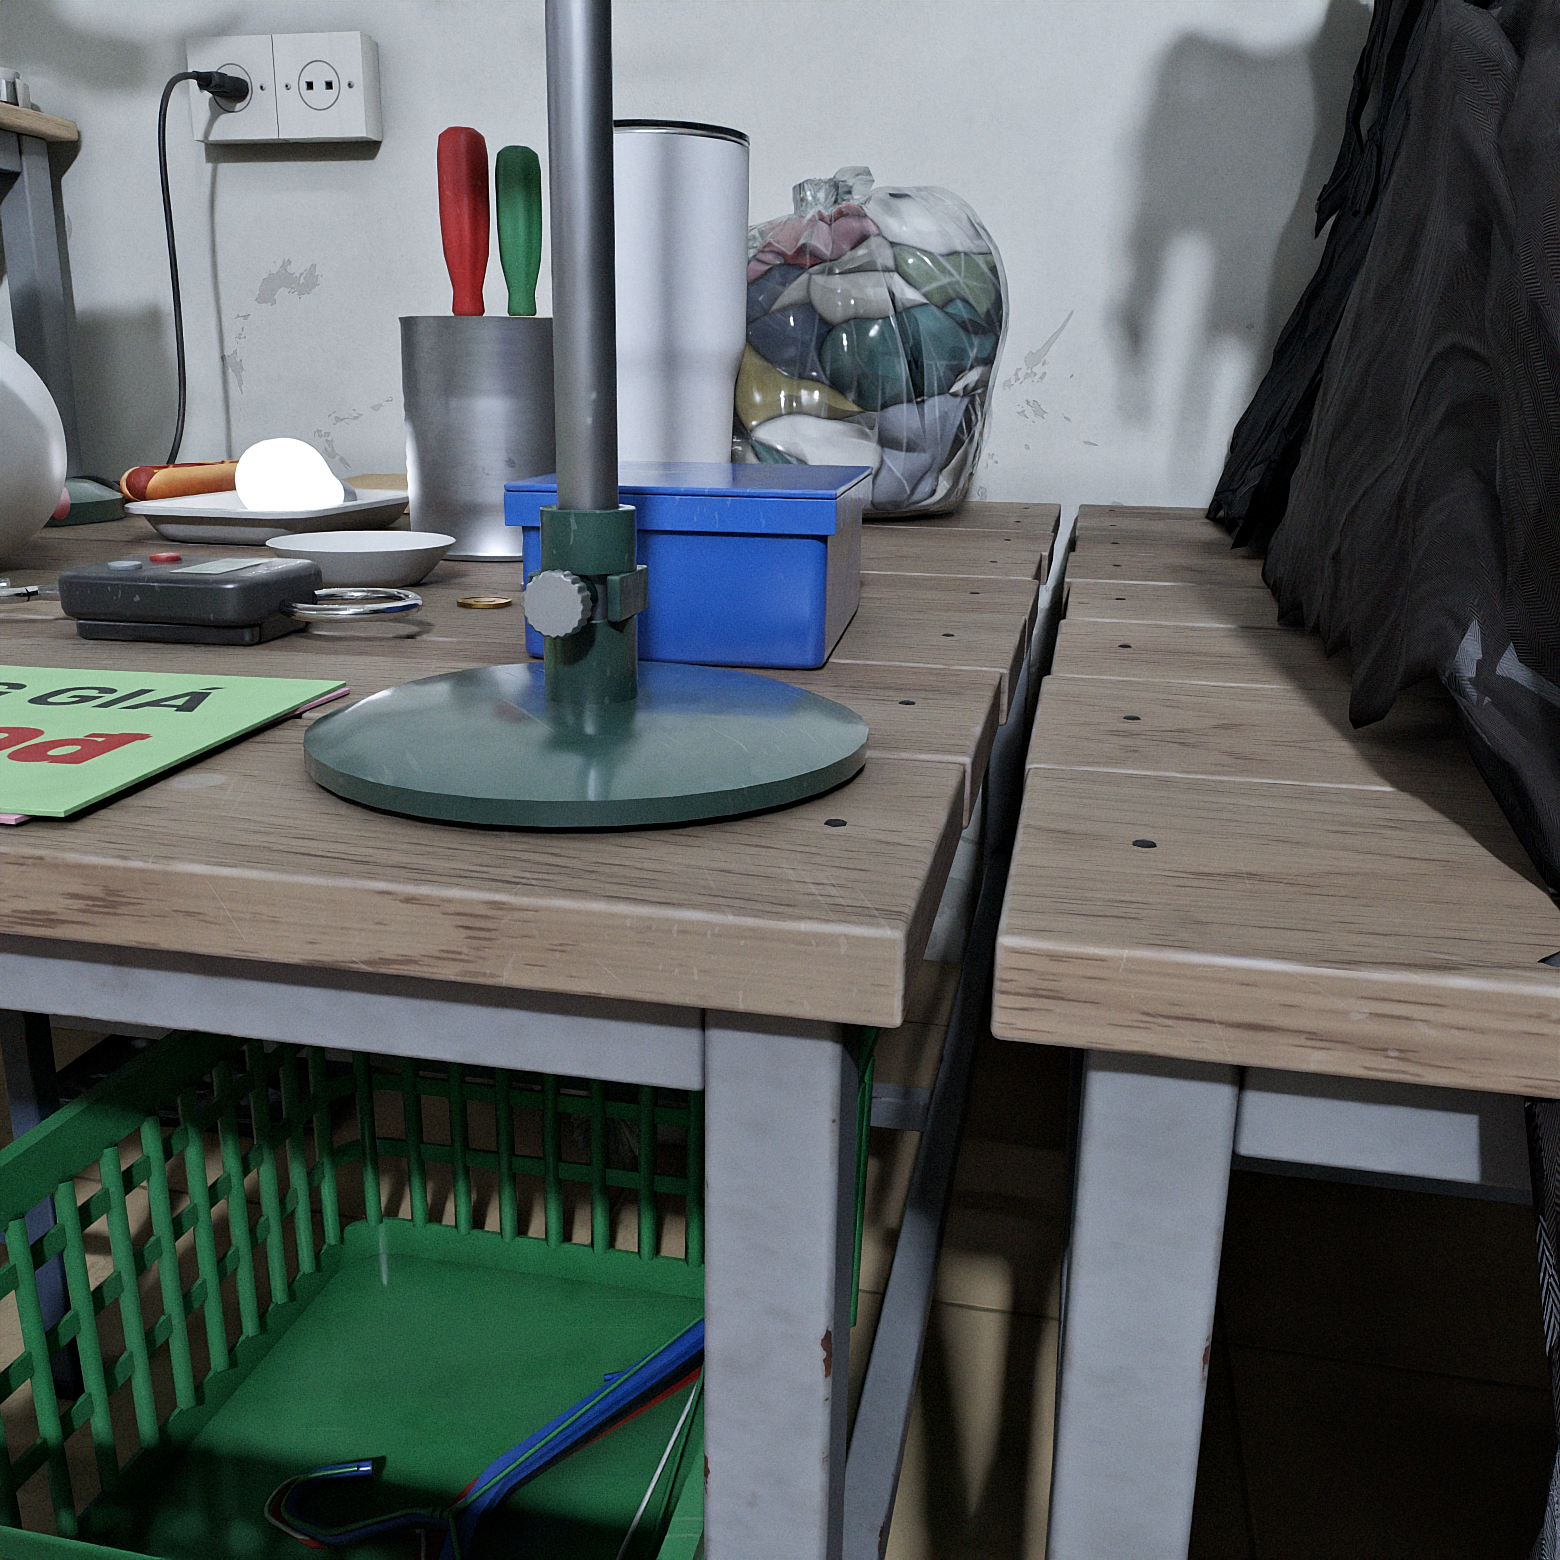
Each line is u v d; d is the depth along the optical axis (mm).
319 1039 331
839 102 1237
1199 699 474
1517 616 329
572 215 349
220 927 303
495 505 793
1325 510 509
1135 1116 289
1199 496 1255
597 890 290
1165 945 263
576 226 350
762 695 397
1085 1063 297
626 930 283
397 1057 919
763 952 278
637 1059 314
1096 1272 300
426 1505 719
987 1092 1156
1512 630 331
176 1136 735
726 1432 331
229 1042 777
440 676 418
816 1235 312
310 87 1303
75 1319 665
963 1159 1055
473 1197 997
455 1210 908
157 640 543
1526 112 356
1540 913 282
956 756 396
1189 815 344
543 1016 317
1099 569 802
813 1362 321
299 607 533
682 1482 736
